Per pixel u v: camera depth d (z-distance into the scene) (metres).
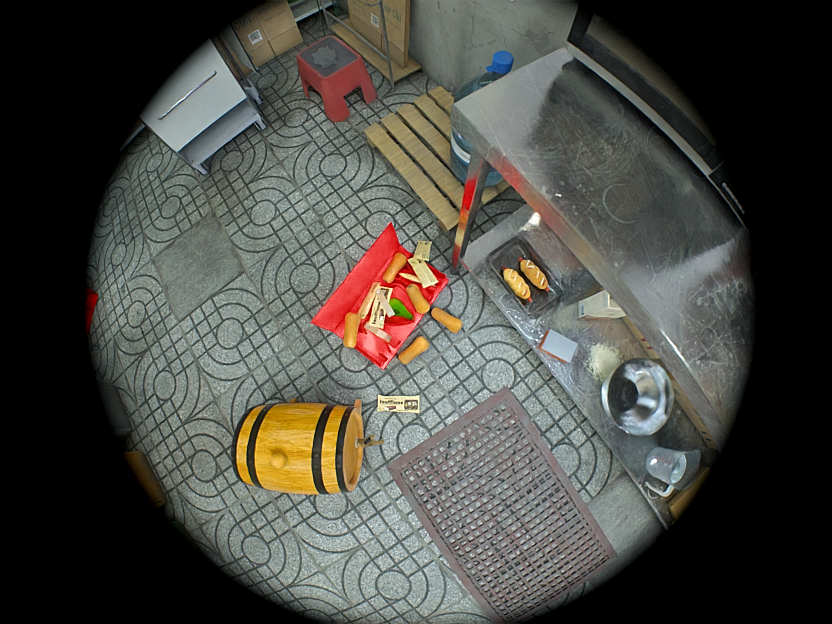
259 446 0.767
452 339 1.152
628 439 0.861
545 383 1.102
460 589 0.945
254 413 0.849
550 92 0.414
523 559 0.962
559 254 1.003
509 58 0.754
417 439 1.076
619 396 0.890
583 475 1.020
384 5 1.199
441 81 1.393
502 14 0.848
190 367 1.165
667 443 0.849
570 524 0.982
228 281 1.242
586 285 0.975
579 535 0.970
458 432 1.069
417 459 1.054
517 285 0.943
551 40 0.784
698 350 0.323
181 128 1.092
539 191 0.378
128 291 1.257
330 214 1.292
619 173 0.379
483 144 0.414
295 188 1.330
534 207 0.408
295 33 1.500
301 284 1.225
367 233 1.264
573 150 0.389
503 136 0.397
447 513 1.006
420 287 1.196
